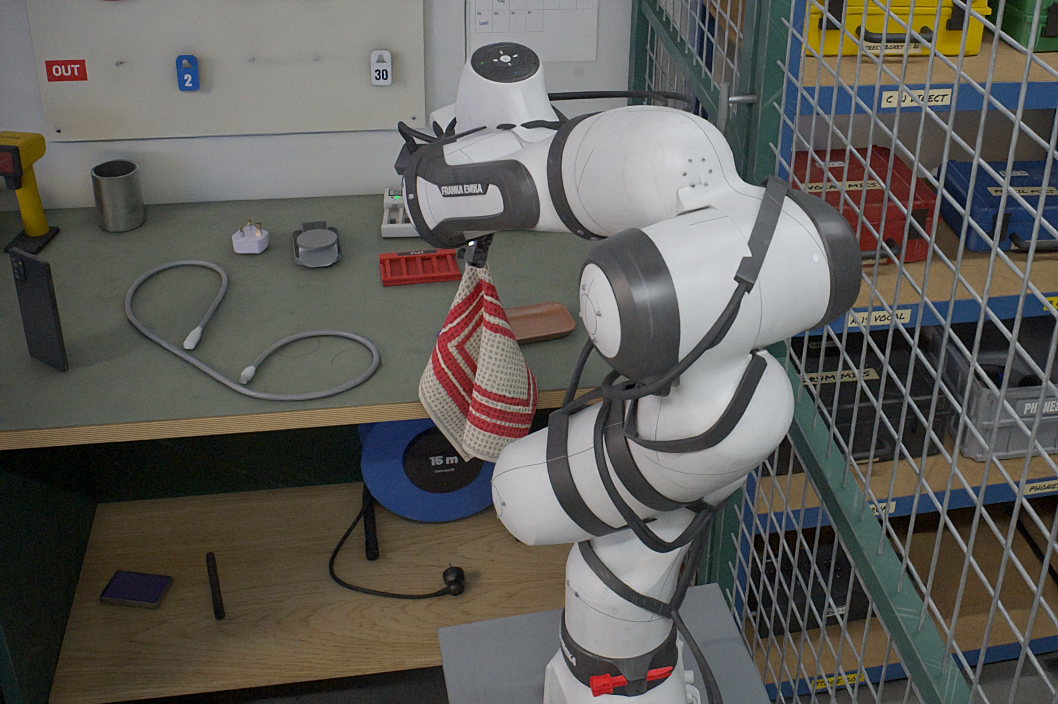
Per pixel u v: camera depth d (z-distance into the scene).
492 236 1.451
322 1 1.951
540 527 1.099
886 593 1.117
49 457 1.905
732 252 0.889
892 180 2.061
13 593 1.674
